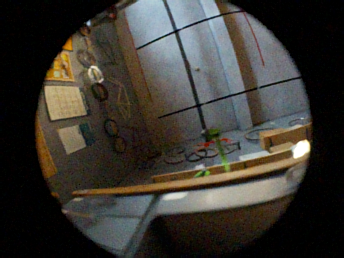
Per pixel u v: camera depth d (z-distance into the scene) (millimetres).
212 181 439
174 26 2568
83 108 1903
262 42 2677
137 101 3762
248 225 331
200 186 450
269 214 308
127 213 422
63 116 1544
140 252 299
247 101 2816
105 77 2600
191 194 433
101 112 2190
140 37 3316
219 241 369
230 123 3327
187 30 3018
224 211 329
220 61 3032
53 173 1232
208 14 2545
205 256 404
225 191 392
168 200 437
